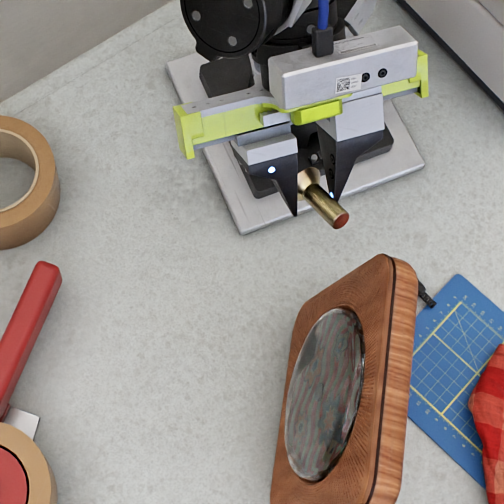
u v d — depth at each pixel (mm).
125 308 820
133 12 1146
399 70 576
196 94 897
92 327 812
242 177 865
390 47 566
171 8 947
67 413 782
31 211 799
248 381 801
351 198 874
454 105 919
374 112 666
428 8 919
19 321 764
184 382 797
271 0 549
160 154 881
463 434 790
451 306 834
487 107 920
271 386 800
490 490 758
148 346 808
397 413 620
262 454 777
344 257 850
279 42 621
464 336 824
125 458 770
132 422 782
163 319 818
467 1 864
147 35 933
